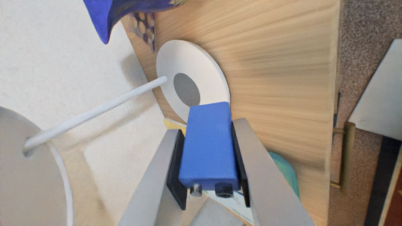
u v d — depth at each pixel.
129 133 0.412
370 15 0.587
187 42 0.219
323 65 0.137
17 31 0.263
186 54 0.232
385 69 0.615
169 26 0.252
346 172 0.247
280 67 0.163
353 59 0.677
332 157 0.949
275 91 0.180
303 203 0.236
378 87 0.653
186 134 0.080
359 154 0.839
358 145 0.822
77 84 0.326
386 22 0.569
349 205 1.025
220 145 0.068
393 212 0.857
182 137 0.083
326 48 0.130
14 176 0.150
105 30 0.144
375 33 0.599
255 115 0.218
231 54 0.197
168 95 0.341
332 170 0.990
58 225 0.185
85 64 0.333
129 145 0.414
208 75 0.221
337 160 0.937
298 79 0.156
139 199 0.054
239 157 0.060
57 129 0.200
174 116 0.410
